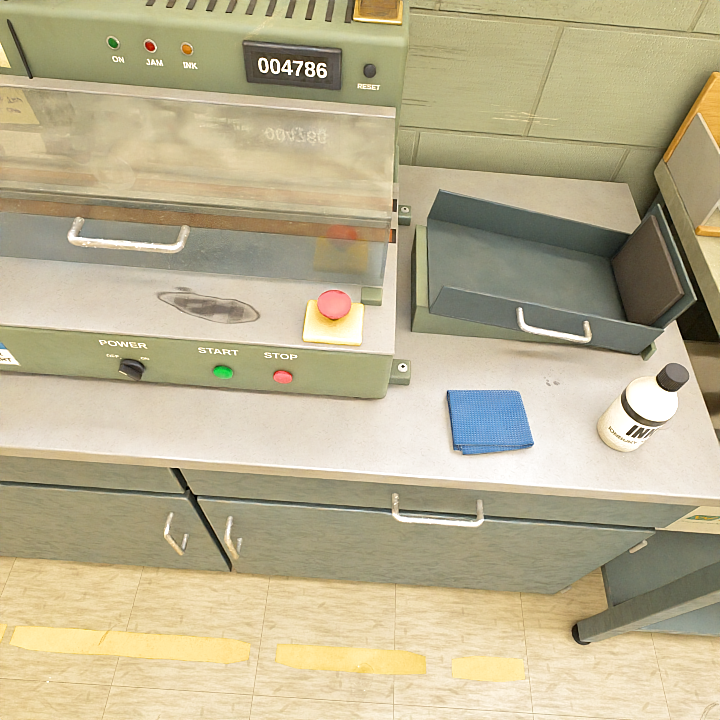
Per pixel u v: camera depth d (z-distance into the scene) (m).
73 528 0.997
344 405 0.739
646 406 0.643
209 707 1.152
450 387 0.765
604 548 0.925
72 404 0.717
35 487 0.832
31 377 0.736
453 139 1.028
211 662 1.199
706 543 1.188
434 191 1.009
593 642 1.266
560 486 0.691
